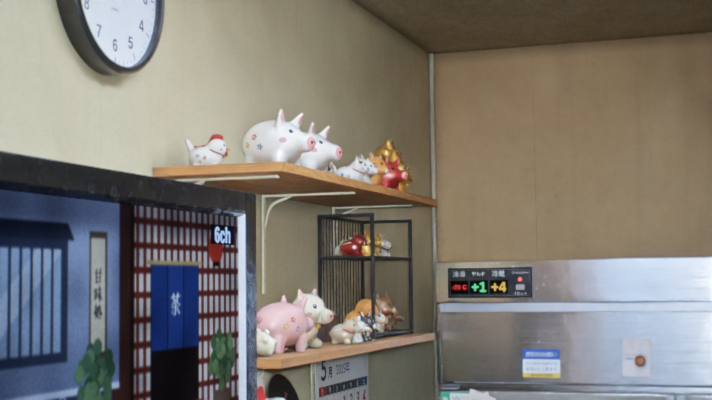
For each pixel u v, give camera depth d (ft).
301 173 7.193
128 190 5.058
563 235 12.948
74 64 6.392
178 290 5.537
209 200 5.808
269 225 8.882
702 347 9.444
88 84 6.519
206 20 7.973
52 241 4.559
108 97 6.717
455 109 13.435
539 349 9.856
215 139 7.386
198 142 7.789
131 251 5.132
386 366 11.553
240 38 8.498
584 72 12.993
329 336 8.738
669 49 12.717
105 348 4.901
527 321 9.905
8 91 5.816
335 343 8.316
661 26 12.268
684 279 9.522
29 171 4.373
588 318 9.745
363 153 11.106
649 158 12.708
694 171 12.550
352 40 10.916
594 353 9.711
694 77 12.614
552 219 12.998
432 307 13.277
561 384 9.991
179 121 7.541
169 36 7.454
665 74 12.713
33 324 4.421
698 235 12.494
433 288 13.326
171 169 7.129
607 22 12.039
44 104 6.107
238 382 6.138
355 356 10.617
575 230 12.910
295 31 9.541
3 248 4.262
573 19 11.877
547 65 13.129
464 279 10.095
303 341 7.398
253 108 8.675
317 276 9.819
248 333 6.197
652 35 12.712
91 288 4.814
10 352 4.281
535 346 9.870
